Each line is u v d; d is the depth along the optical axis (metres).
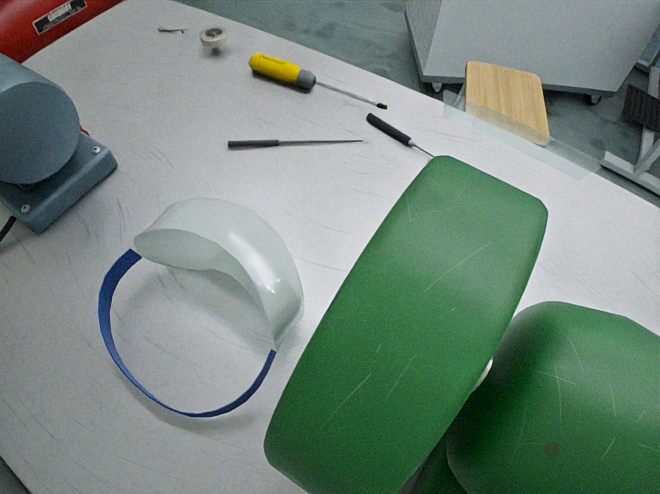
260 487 0.270
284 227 0.388
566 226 0.396
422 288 0.118
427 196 0.133
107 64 0.533
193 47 0.553
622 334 0.150
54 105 0.318
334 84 0.509
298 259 0.370
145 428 0.289
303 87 0.499
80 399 0.298
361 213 0.399
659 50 1.835
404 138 0.447
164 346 0.323
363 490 0.125
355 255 0.373
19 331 0.325
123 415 0.293
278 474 0.275
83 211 0.395
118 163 0.430
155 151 0.440
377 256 0.123
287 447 0.137
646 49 2.149
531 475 0.137
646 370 0.134
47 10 1.343
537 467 0.136
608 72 1.561
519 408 0.145
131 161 0.432
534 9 1.348
